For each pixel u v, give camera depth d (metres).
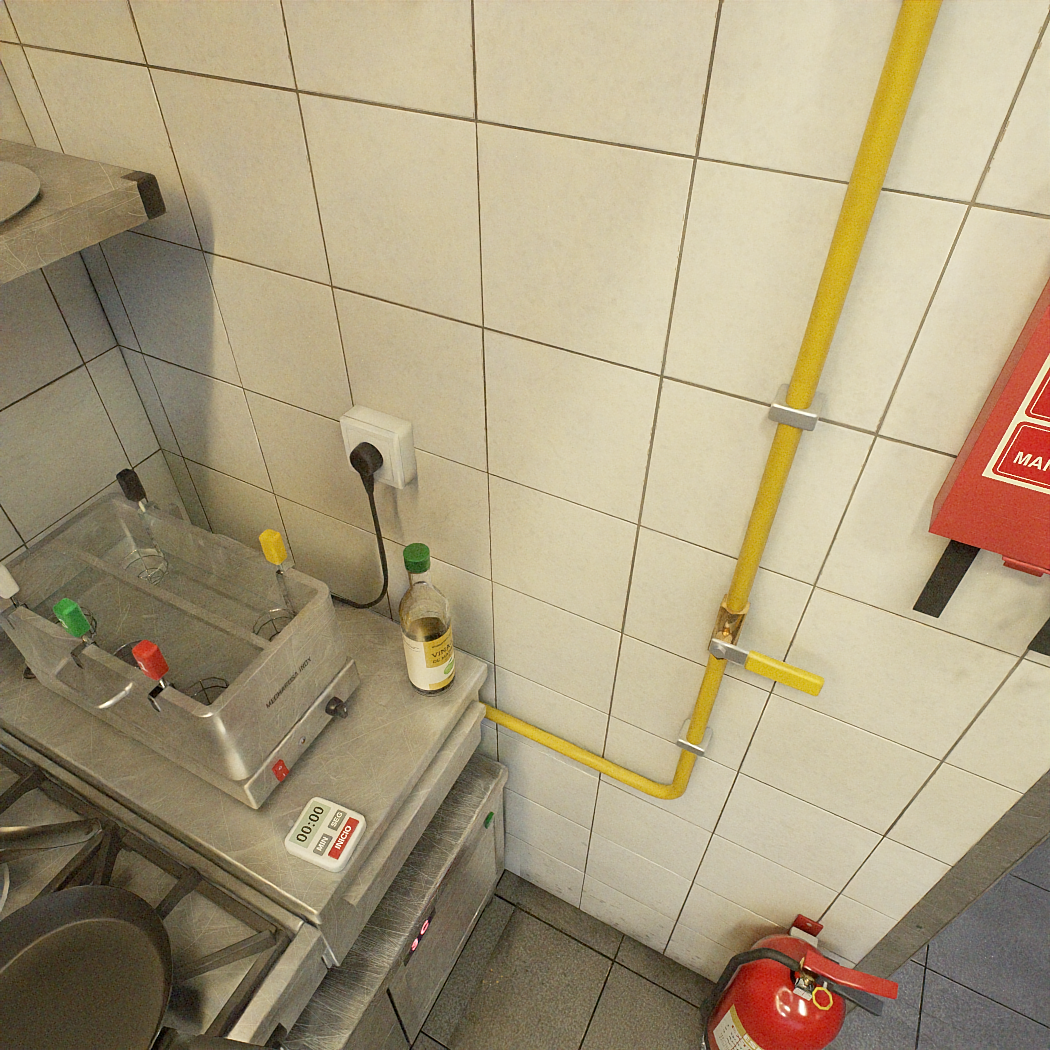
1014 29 0.455
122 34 0.774
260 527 1.285
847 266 0.548
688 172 0.595
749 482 0.751
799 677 0.794
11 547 1.093
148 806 0.942
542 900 1.697
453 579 1.107
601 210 0.648
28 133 0.934
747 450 0.729
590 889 1.584
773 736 0.982
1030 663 0.728
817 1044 1.115
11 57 0.870
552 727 1.238
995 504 0.596
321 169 0.761
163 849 0.968
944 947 1.633
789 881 1.187
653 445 0.780
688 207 0.613
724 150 0.573
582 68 0.584
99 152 0.899
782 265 0.605
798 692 0.907
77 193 0.736
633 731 1.131
